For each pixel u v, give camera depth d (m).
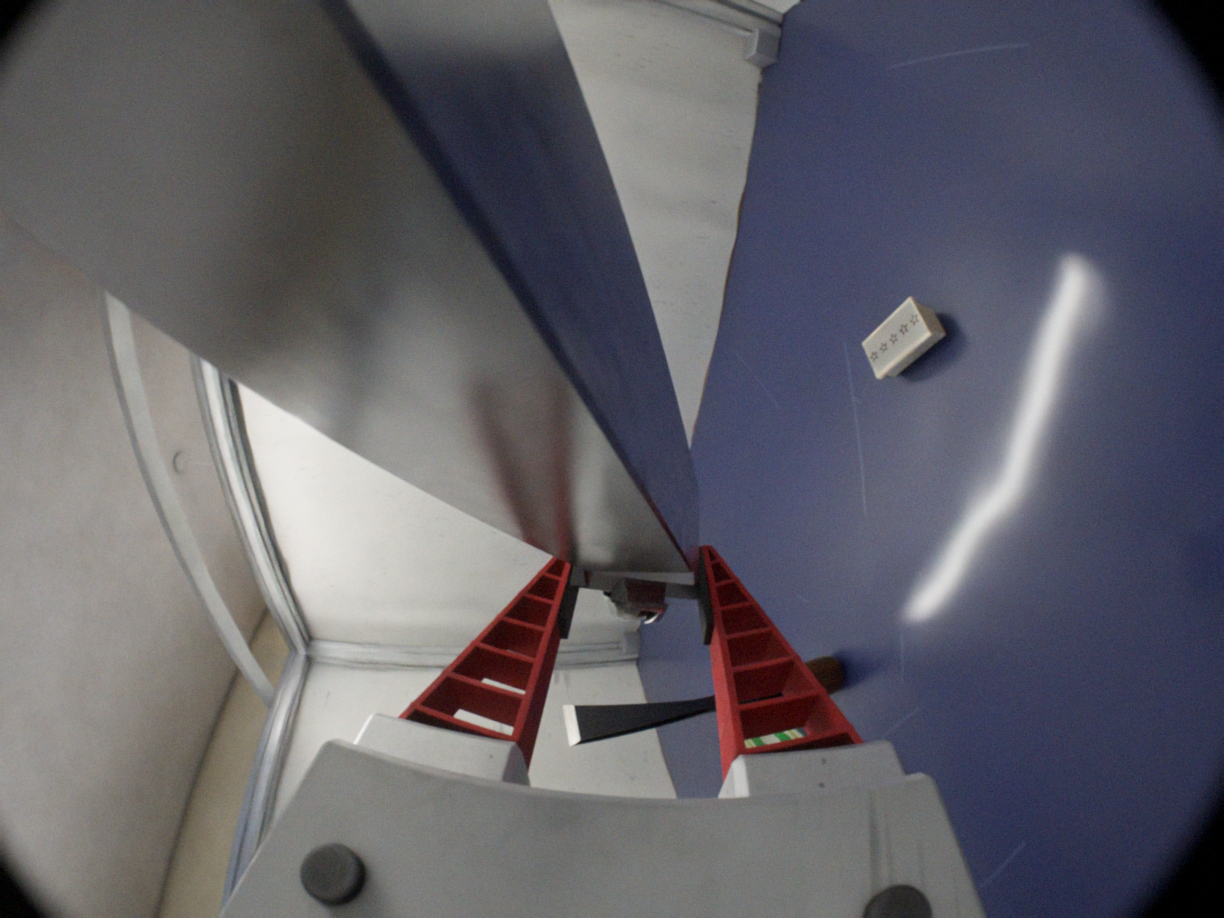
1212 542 0.069
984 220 0.203
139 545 0.952
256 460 0.579
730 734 0.062
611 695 0.848
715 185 0.519
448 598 0.782
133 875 0.448
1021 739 0.155
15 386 0.451
